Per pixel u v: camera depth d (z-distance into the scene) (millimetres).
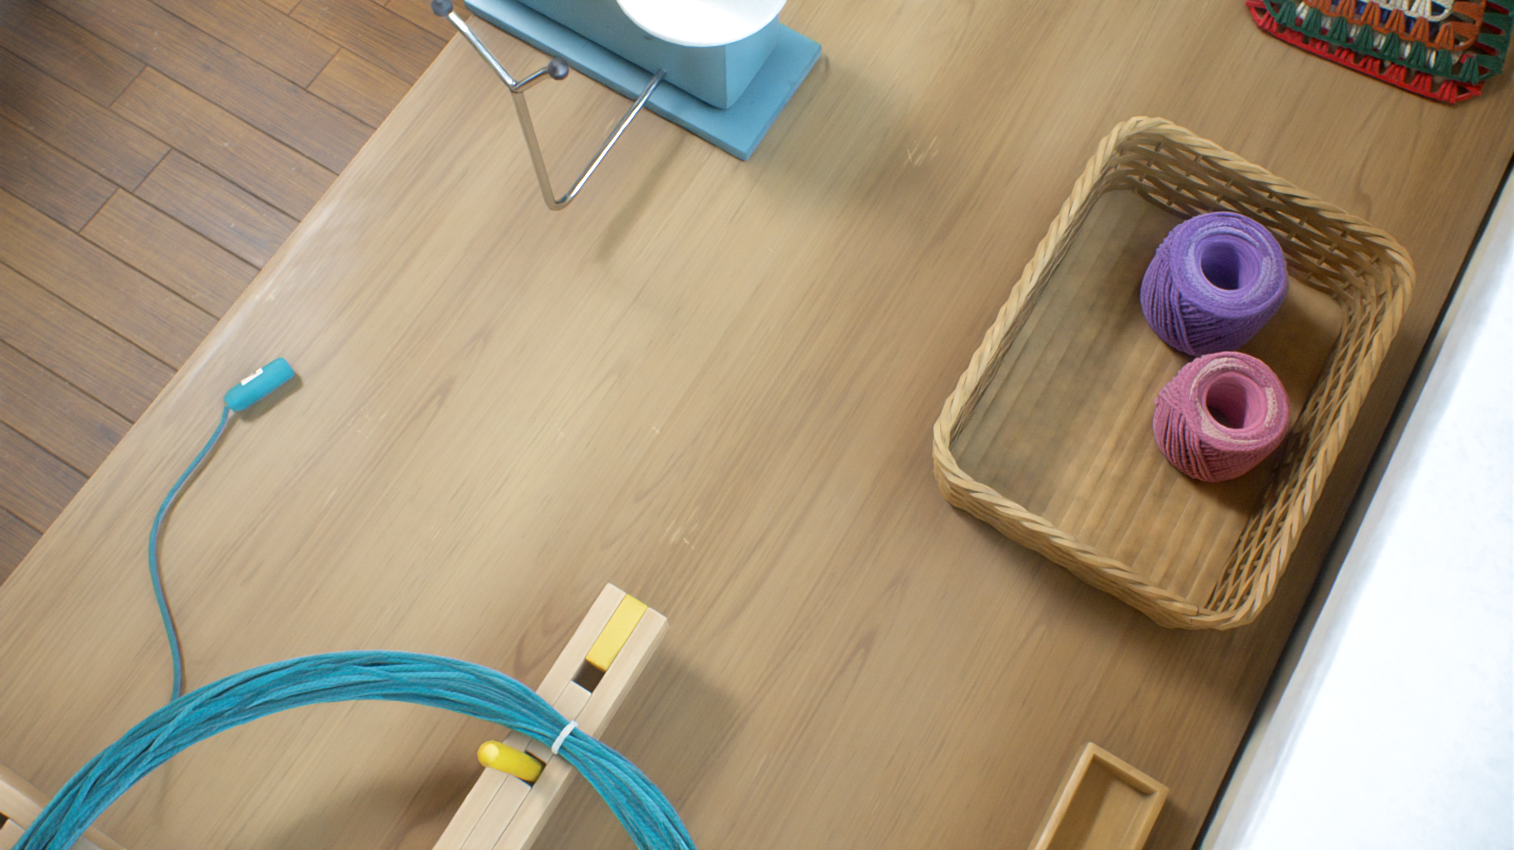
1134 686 726
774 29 809
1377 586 523
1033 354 784
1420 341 802
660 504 752
